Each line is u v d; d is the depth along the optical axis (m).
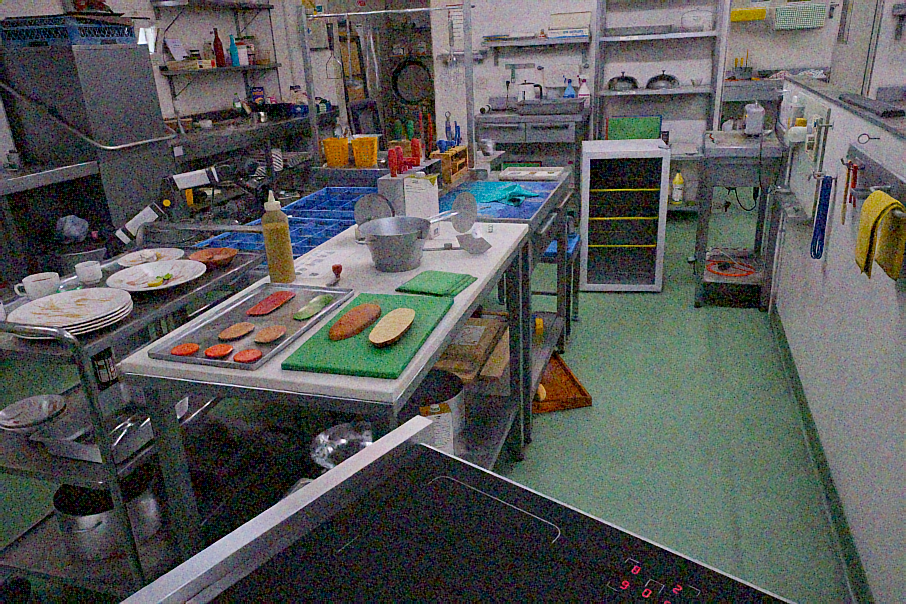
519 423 2.500
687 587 0.845
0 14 4.072
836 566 2.001
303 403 1.292
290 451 2.453
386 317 1.462
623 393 3.006
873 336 1.897
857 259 1.737
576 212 5.624
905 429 1.607
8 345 1.612
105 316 1.659
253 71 6.425
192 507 1.559
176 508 1.539
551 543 0.928
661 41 5.518
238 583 0.887
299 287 1.756
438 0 5.930
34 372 3.503
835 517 2.152
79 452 1.718
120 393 1.995
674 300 4.012
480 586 0.862
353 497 1.043
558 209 2.931
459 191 2.822
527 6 5.729
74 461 1.739
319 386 1.266
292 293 1.716
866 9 5.239
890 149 1.871
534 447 2.642
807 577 1.966
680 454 2.555
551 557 0.903
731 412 2.817
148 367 1.382
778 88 7.562
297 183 6.808
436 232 2.171
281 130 5.633
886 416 1.745
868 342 1.939
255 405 3.062
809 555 2.046
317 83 6.539
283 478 2.531
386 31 9.254
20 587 1.992
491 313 3.350
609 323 3.739
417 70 3.333
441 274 1.789
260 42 6.301
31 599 2.032
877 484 1.781
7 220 3.399
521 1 5.730
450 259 1.948
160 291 1.924
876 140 2.008
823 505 2.253
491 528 0.962
